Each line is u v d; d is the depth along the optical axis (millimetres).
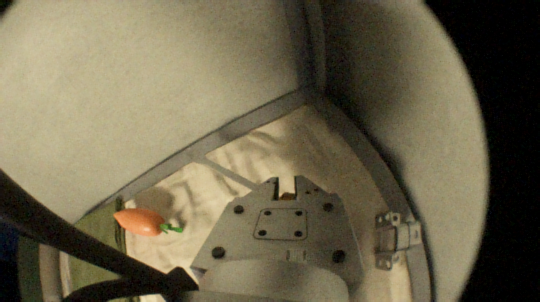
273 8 137
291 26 147
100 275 245
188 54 178
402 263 93
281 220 83
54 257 374
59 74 121
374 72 129
